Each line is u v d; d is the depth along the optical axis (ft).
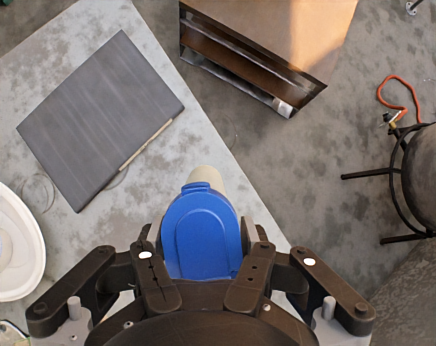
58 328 0.361
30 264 1.409
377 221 5.098
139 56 1.530
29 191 1.460
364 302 0.391
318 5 3.730
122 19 1.597
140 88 1.515
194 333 0.223
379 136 5.247
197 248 0.580
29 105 1.499
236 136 4.941
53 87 1.522
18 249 1.426
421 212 3.650
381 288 4.900
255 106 5.024
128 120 1.494
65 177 1.434
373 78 5.343
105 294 0.504
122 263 0.504
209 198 0.572
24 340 1.350
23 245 1.432
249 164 4.924
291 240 4.891
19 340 1.346
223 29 3.647
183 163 1.566
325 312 0.398
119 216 1.505
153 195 1.534
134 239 1.504
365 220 5.072
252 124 4.990
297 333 0.347
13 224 1.434
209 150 1.587
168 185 1.547
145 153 1.547
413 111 5.388
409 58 5.491
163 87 1.529
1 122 1.474
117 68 1.511
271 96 4.970
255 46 3.653
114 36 1.524
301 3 3.703
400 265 5.022
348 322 0.372
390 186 4.004
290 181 4.977
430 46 5.589
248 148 4.946
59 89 1.468
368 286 4.975
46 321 0.344
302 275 0.482
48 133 1.442
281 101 5.055
